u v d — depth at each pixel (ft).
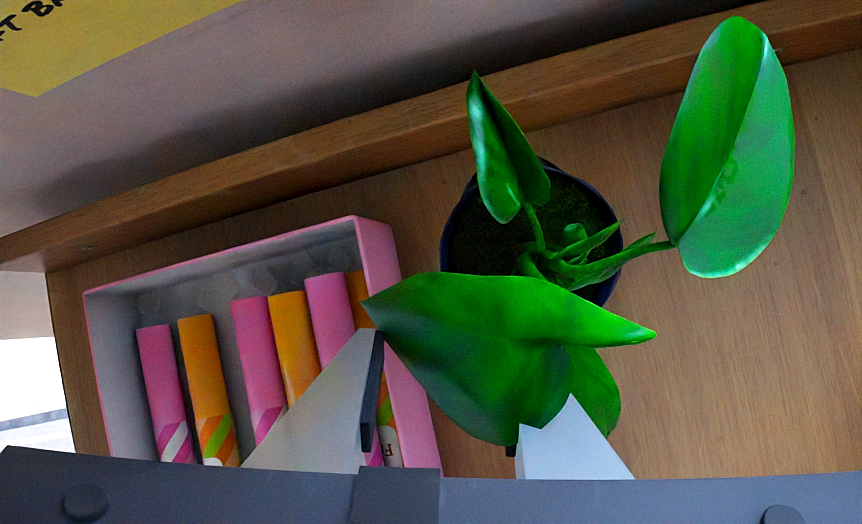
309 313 1.190
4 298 2.323
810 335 1.082
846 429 1.057
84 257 1.405
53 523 0.279
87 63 0.715
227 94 1.089
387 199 1.281
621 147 1.177
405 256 1.267
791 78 1.106
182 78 0.990
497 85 1.035
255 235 1.348
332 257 1.294
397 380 1.123
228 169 1.147
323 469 0.421
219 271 1.350
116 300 1.341
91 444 1.436
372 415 0.484
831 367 1.070
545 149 1.211
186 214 1.256
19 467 0.305
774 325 1.098
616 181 1.177
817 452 1.068
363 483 0.305
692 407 1.127
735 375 1.111
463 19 1.010
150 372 1.305
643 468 1.142
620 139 1.178
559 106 1.096
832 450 1.062
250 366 1.178
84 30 0.647
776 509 0.288
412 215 1.268
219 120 1.192
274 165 1.125
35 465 0.307
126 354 1.333
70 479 0.302
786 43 0.984
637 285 1.160
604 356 1.169
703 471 1.116
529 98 1.027
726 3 1.126
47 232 1.248
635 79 1.032
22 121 0.979
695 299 1.134
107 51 0.702
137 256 1.420
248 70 1.020
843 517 0.288
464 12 0.987
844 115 1.080
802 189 1.095
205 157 1.370
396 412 1.088
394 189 1.279
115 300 1.338
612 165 1.180
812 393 1.076
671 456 1.131
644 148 1.167
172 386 1.313
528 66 1.024
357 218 1.122
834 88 1.086
